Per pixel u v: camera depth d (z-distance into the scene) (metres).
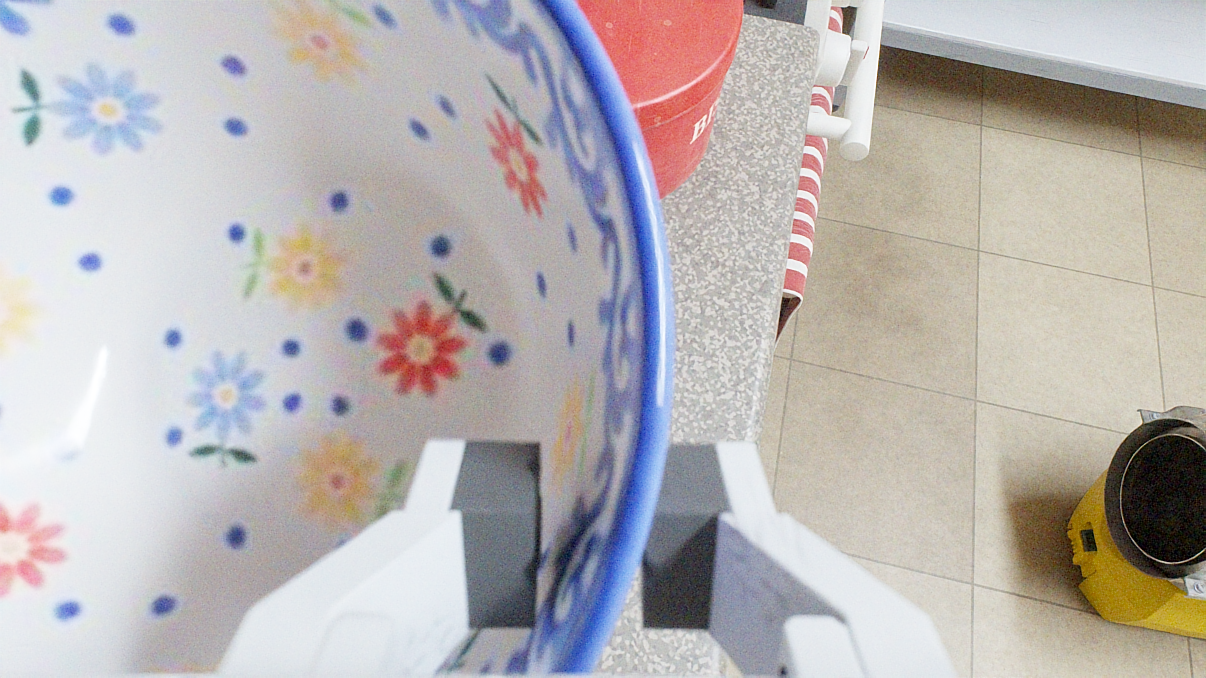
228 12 0.144
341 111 0.158
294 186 0.168
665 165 0.428
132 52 0.149
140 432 0.171
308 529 0.161
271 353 0.166
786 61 0.508
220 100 0.159
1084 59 1.487
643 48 0.392
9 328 0.160
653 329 0.094
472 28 0.121
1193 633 1.182
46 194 0.158
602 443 0.108
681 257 0.440
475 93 0.133
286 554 0.161
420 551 0.092
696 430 0.395
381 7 0.133
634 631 0.352
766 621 0.093
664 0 0.406
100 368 0.170
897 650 0.078
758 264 0.440
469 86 0.133
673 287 0.431
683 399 0.402
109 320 0.171
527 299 0.152
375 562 0.088
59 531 0.158
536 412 0.148
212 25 0.147
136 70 0.152
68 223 0.162
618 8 0.402
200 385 0.169
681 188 0.461
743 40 0.515
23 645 0.143
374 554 0.090
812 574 0.087
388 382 0.160
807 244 0.868
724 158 0.472
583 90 0.100
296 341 0.165
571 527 0.112
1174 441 1.139
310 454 0.162
